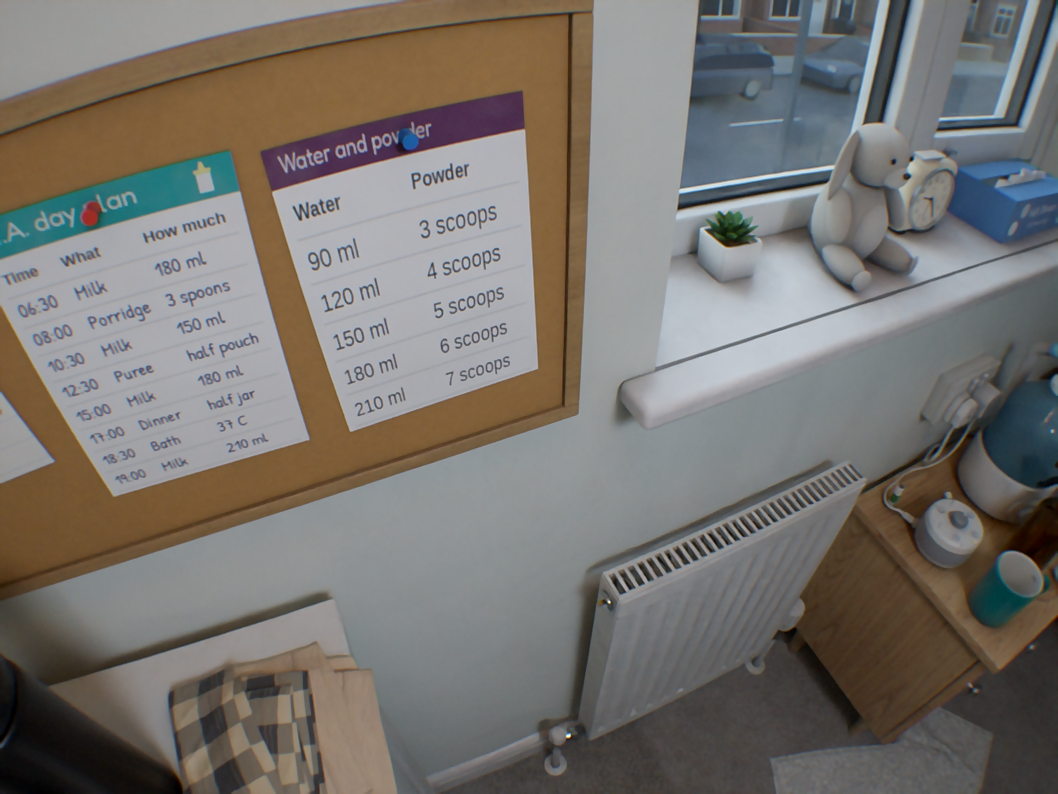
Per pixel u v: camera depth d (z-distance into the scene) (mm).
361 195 333
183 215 296
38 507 366
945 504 853
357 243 351
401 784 643
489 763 1122
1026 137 823
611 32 337
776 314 610
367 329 392
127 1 229
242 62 259
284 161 302
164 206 288
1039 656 1219
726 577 770
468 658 789
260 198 310
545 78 329
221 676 462
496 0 285
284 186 311
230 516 441
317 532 516
